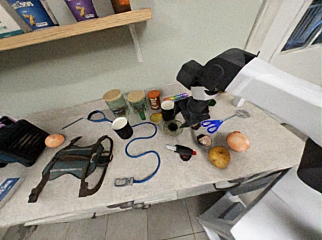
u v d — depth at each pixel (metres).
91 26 0.282
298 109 0.149
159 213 0.959
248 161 0.384
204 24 0.510
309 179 0.169
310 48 0.685
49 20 0.315
